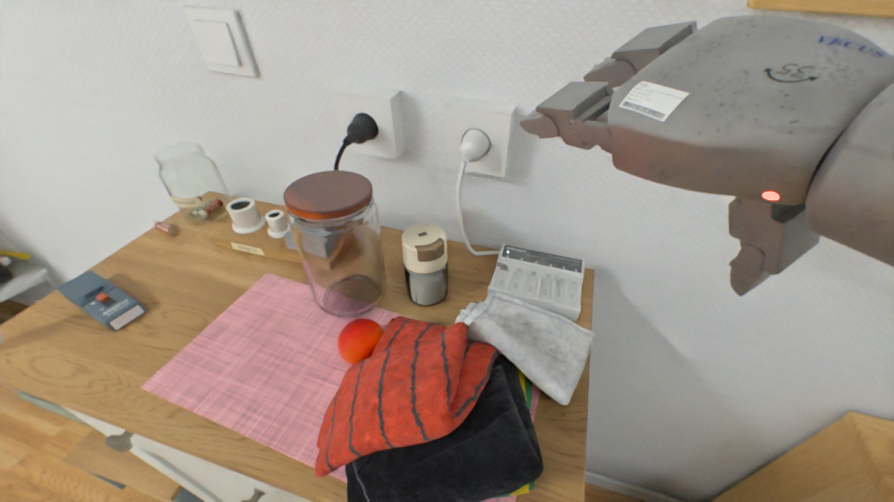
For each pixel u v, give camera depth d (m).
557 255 0.560
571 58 0.422
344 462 0.321
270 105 0.581
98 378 0.432
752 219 0.169
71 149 0.802
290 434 0.387
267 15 0.490
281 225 0.590
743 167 0.133
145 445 0.581
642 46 0.201
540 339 0.456
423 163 0.569
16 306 1.582
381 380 0.353
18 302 1.599
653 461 0.951
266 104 0.582
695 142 0.137
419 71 0.480
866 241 0.115
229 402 0.412
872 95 0.114
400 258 0.597
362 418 0.326
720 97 0.135
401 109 0.517
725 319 0.596
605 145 0.180
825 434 0.668
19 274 1.226
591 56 0.415
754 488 0.818
